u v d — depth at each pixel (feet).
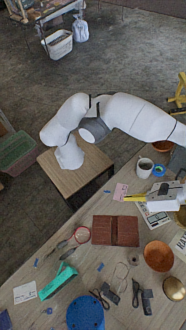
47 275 2.653
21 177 7.211
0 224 6.322
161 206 1.860
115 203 3.071
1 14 16.702
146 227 2.811
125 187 3.190
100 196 3.170
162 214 2.804
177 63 9.608
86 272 2.607
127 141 7.429
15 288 2.617
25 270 2.726
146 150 3.530
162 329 2.195
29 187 6.929
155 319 2.250
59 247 2.758
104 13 13.920
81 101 2.156
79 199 5.535
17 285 2.638
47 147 7.827
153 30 11.666
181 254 2.560
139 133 1.752
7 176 7.325
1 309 2.514
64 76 10.359
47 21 13.303
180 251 2.583
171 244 2.641
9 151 7.422
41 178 7.064
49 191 6.729
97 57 10.915
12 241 5.967
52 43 11.558
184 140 1.938
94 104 2.117
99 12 14.131
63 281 2.259
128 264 2.589
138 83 9.196
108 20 13.227
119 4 14.318
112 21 13.063
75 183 3.699
